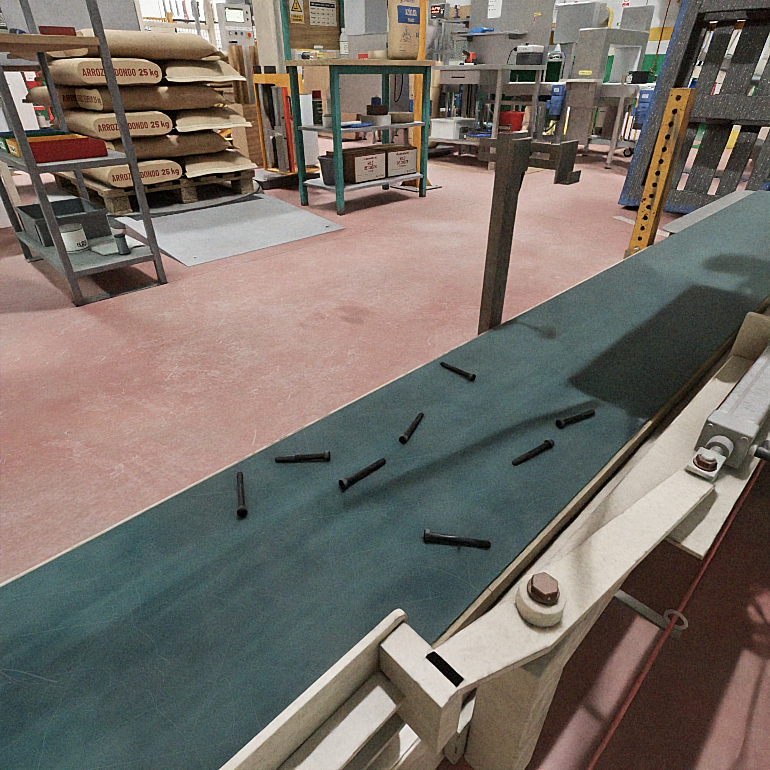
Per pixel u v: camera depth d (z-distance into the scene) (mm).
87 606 503
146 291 2113
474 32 4858
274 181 3963
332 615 494
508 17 4694
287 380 1496
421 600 507
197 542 571
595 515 479
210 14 6284
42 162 1773
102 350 1663
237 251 2564
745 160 2930
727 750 676
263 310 1939
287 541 572
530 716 386
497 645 339
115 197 2905
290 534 581
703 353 951
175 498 630
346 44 3142
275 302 2006
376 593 514
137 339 1731
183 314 1909
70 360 1605
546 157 5413
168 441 1250
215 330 1789
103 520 1029
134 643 470
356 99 5667
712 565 930
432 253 2545
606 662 778
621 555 402
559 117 4847
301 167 3330
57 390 1453
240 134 4825
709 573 916
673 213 3251
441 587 520
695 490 465
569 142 887
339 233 2868
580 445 718
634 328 1045
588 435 737
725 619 839
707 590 886
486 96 8556
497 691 405
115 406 1382
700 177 3102
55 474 1148
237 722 412
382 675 354
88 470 1159
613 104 4805
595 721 707
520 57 4560
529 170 4673
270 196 3402
